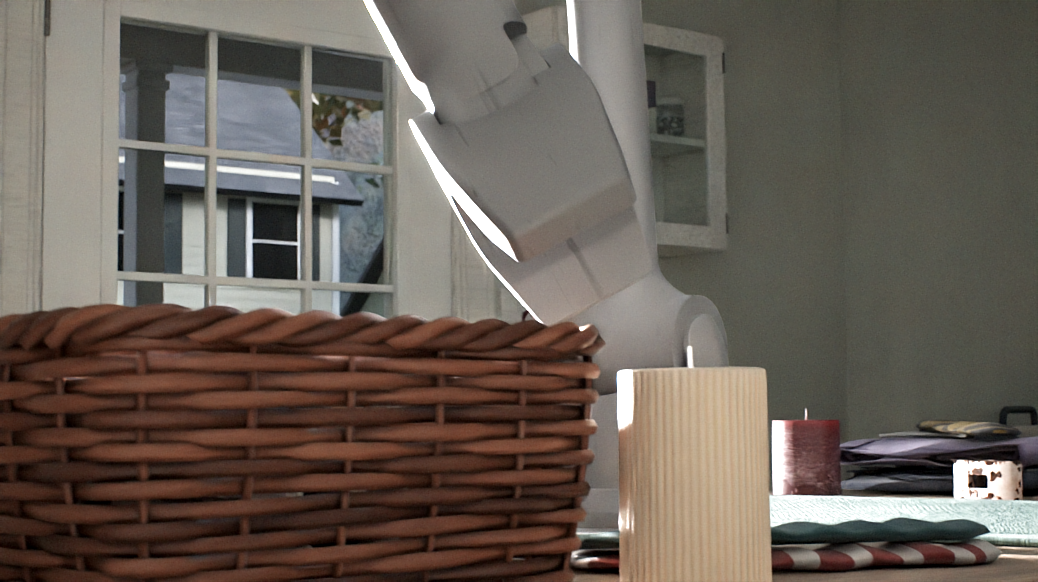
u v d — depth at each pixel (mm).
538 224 737
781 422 1713
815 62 4884
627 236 817
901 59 4765
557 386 711
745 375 747
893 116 4781
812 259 4818
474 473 684
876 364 4799
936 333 4635
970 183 4562
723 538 734
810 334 4791
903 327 4727
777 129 4760
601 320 991
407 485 661
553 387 709
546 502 709
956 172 4600
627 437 757
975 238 4543
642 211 1000
